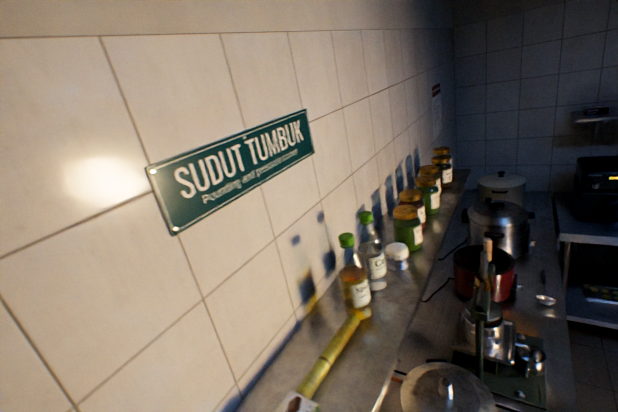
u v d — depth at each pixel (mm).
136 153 430
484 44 2138
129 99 419
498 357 1075
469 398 827
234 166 572
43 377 355
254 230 629
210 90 526
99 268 398
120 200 415
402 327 702
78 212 376
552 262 1613
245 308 617
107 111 398
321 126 820
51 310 359
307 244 789
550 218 1977
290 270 735
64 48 358
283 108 688
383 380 596
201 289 529
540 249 1724
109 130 401
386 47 1173
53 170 354
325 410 565
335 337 675
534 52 2023
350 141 961
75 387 382
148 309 454
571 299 2124
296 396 557
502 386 1086
